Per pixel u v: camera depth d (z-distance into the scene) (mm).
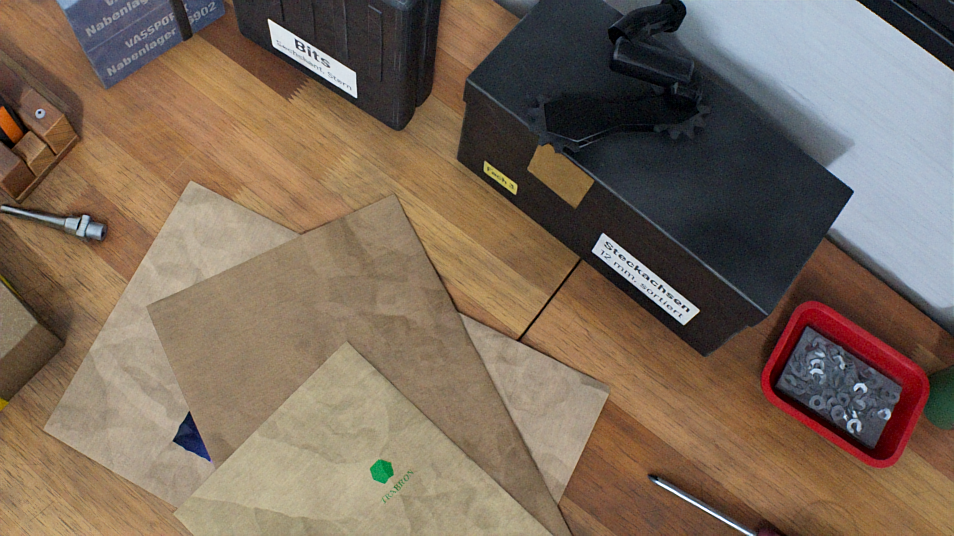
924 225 785
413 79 821
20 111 845
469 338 832
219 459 802
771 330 836
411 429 808
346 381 821
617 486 796
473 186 880
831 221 709
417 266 853
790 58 751
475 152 844
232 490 792
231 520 785
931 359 826
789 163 724
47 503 793
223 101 908
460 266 857
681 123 724
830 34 699
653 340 835
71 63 922
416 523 784
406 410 812
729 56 804
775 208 712
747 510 788
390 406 814
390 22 725
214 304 844
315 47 844
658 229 709
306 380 821
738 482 795
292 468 798
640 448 805
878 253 862
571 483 797
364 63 811
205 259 858
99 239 856
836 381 807
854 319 839
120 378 825
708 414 814
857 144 772
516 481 795
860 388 804
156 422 813
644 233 730
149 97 910
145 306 845
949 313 850
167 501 792
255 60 921
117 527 787
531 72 748
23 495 794
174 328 837
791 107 797
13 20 938
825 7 681
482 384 820
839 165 809
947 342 831
